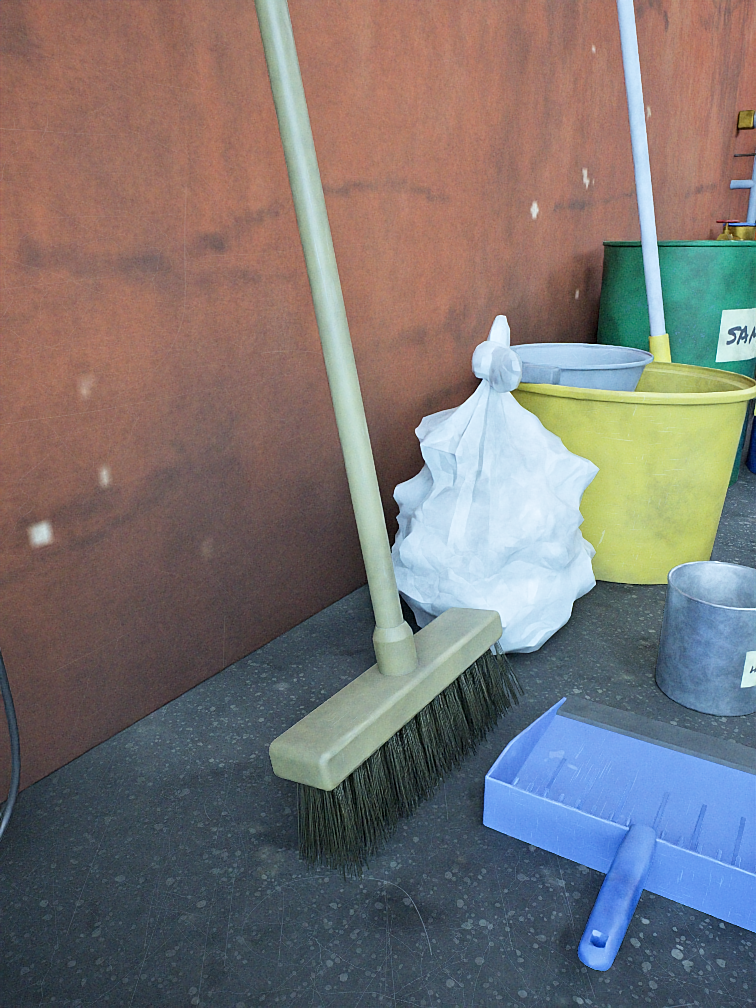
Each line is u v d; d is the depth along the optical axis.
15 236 0.554
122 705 0.724
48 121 0.557
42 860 0.578
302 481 0.882
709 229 2.180
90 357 0.625
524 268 1.247
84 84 0.574
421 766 0.623
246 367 0.773
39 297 0.578
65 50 0.556
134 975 0.485
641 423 0.935
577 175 1.351
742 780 0.645
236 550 0.813
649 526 0.986
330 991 0.473
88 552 0.660
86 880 0.559
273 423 0.822
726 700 0.732
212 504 0.771
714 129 2.031
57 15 0.546
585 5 1.250
